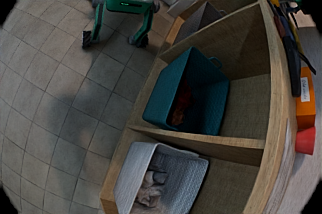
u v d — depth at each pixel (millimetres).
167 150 762
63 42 757
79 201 741
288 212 277
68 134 765
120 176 783
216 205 604
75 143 783
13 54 551
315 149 309
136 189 546
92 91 859
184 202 718
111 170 810
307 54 451
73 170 756
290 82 294
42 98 689
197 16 872
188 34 859
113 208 693
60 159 721
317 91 372
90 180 804
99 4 587
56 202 651
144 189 776
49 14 679
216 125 821
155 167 812
